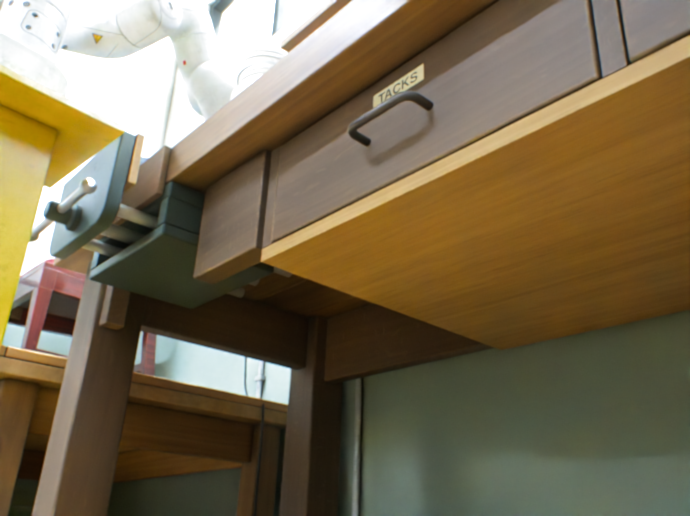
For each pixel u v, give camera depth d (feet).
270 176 2.894
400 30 2.261
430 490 4.180
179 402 4.716
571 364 3.716
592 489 3.418
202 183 3.250
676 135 1.833
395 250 2.579
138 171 3.491
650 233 2.367
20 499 7.195
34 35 2.857
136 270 3.538
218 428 5.049
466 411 4.154
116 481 6.960
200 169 3.132
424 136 2.174
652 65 1.620
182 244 3.213
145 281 3.679
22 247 2.544
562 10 1.888
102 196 3.098
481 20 2.139
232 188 3.064
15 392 4.104
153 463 6.473
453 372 4.326
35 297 6.213
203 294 3.831
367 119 2.255
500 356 4.088
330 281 2.900
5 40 2.677
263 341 4.677
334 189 2.475
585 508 3.416
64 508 3.425
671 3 1.628
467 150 2.010
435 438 4.273
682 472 3.129
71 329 7.704
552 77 1.838
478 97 2.037
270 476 5.160
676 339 3.333
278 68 2.708
